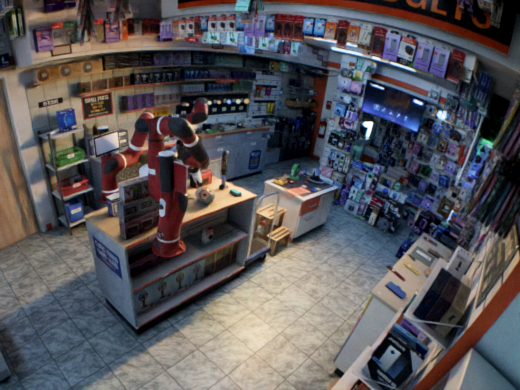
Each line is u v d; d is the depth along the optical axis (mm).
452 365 773
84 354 2512
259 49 2722
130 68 2738
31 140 2857
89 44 2001
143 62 2782
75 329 2684
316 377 2361
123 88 2899
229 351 2528
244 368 2424
